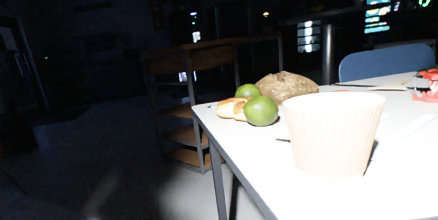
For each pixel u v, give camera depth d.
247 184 0.396
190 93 1.818
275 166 0.419
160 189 1.911
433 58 1.176
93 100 7.333
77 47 6.875
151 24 6.744
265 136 0.555
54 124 4.887
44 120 5.469
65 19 6.648
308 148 0.332
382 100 0.300
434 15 3.807
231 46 1.941
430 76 0.587
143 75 6.782
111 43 6.667
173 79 6.706
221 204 1.042
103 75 6.624
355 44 6.530
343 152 0.312
